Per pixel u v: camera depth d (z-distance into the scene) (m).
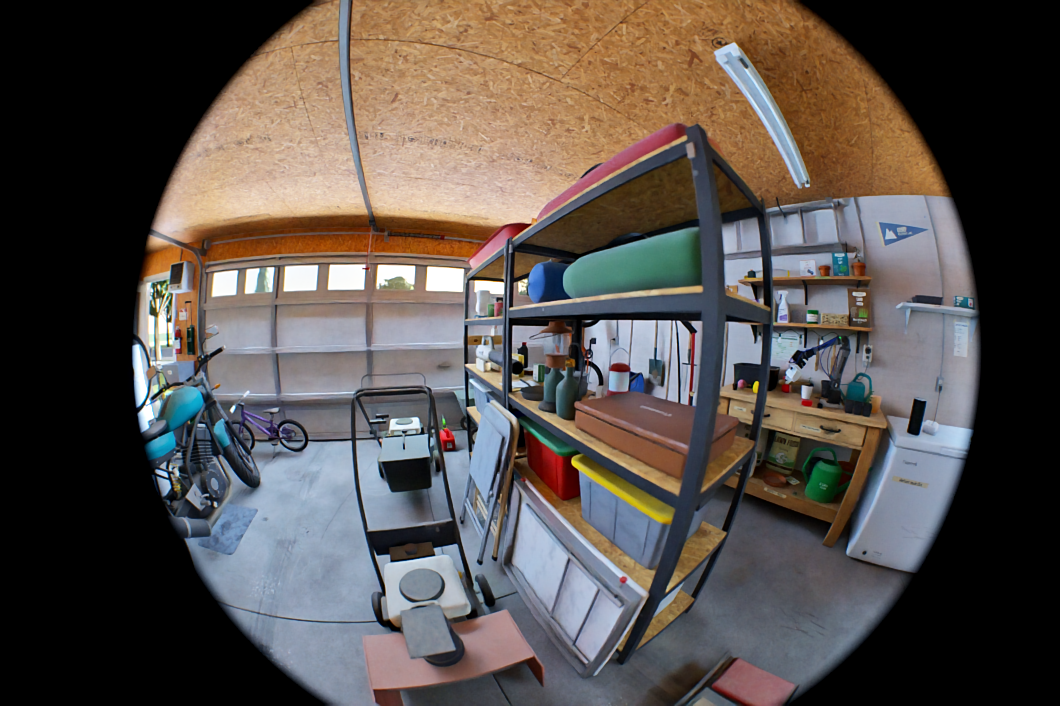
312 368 2.148
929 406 0.527
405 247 2.613
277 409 1.640
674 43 0.496
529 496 1.025
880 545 0.440
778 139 0.779
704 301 0.452
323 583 0.663
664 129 0.506
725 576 0.929
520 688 0.437
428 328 2.854
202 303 1.154
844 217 1.070
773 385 1.590
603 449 0.735
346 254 2.220
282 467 1.471
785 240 1.565
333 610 0.540
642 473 0.594
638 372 3.116
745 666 0.321
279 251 1.781
